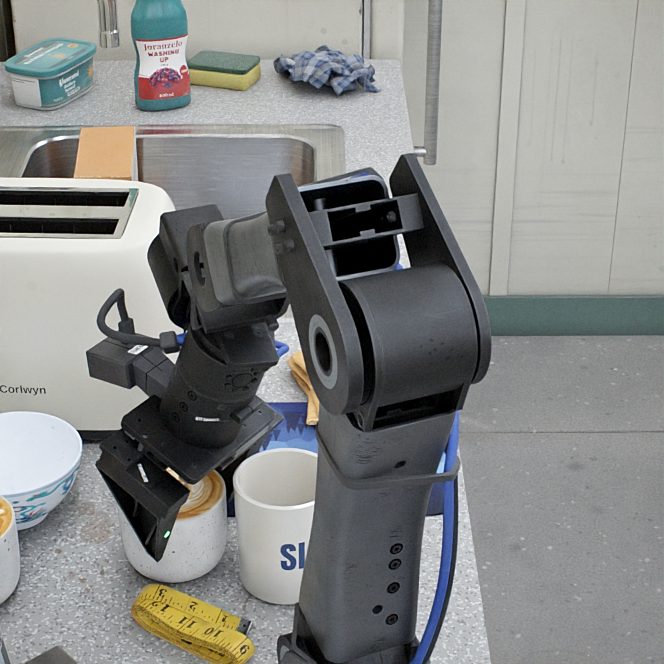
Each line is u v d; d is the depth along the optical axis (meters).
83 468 1.278
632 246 3.204
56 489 1.164
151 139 1.934
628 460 2.879
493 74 3.001
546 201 3.147
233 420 1.043
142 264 1.235
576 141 3.078
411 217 0.749
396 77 2.133
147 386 1.076
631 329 3.297
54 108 2.016
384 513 0.799
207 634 1.064
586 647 2.409
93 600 1.125
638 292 3.263
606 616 2.476
